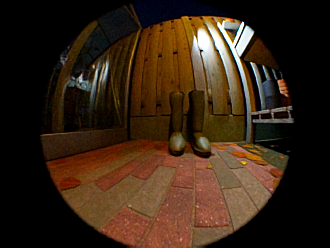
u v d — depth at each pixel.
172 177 0.218
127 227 0.057
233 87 0.532
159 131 0.754
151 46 0.758
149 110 0.773
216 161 0.288
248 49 0.280
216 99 0.589
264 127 0.439
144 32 0.796
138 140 0.728
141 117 0.810
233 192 0.113
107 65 1.083
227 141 0.573
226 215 0.066
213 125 0.611
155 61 0.744
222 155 0.333
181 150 0.383
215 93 0.589
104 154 0.340
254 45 0.208
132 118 0.846
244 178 0.143
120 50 0.941
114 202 0.103
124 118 0.698
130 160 0.322
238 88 0.516
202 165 0.274
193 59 0.602
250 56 0.322
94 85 1.161
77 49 0.193
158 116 0.753
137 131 0.830
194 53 0.593
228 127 0.570
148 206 0.110
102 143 0.446
